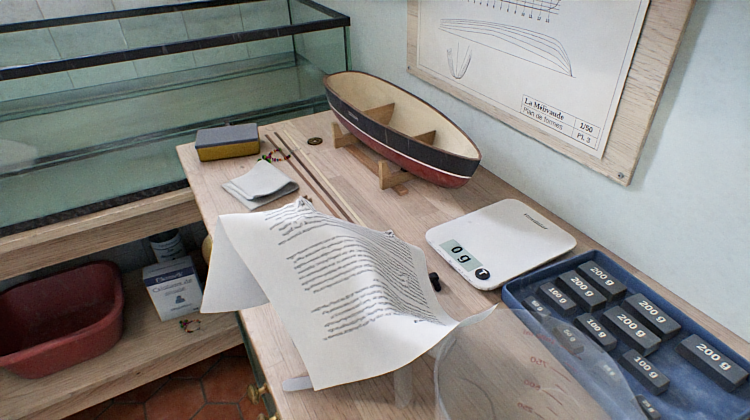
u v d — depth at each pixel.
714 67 0.423
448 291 0.541
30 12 1.036
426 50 0.809
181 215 1.026
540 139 0.633
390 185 0.715
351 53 1.112
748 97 0.407
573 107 0.565
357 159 0.810
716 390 0.424
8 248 0.854
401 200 0.701
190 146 0.869
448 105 0.818
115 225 0.962
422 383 0.441
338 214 0.675
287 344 0.483
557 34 0.553
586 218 0.614
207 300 0.427
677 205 0.496
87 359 1.172
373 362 0.352
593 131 0.550
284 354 0.472
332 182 0.749
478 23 0.670
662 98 0.475
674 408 0.411
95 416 1.320
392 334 0.327
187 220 1.039
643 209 0.534
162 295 1.228
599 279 0.527
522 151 0.685
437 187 0.729
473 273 0.539
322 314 0.390
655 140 0.495
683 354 0.453
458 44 0.725
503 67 0.652
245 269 0.429
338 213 0.677
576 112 0.564
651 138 0.499
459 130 0.657
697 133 0.454
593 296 0.506
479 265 0.550
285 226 0.379
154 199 0.955
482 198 0.700
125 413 1.325
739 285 0.463
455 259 0.560
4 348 1.145
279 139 0.883
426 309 0.391
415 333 0.319
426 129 0.755
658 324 0.472
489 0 0.636
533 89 0.614
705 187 0.464
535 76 0.604
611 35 0.493
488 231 0.604
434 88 0.841
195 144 0.798
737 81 0.410
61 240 0.923
